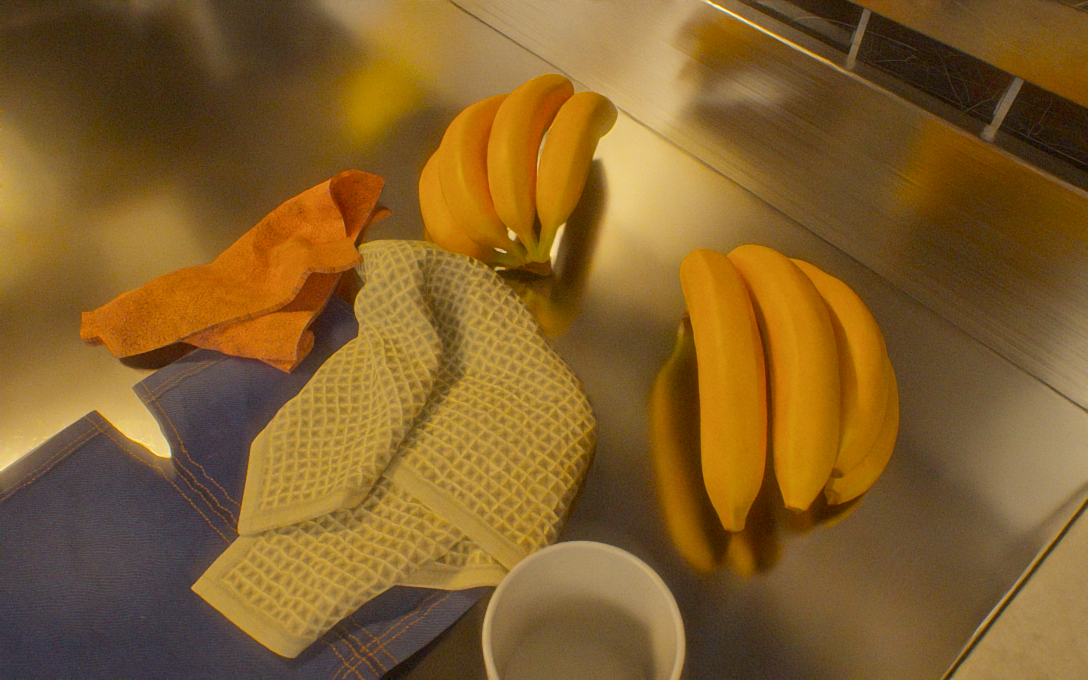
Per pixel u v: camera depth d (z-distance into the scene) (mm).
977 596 394
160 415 454
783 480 382
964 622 385
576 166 495
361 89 691
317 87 692
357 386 453
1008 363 496
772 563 404
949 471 443
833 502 411
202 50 731
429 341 454
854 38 494
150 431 450
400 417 425
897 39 470
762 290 425
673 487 433
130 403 463
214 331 477
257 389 464
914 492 433
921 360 497
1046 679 367
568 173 491
